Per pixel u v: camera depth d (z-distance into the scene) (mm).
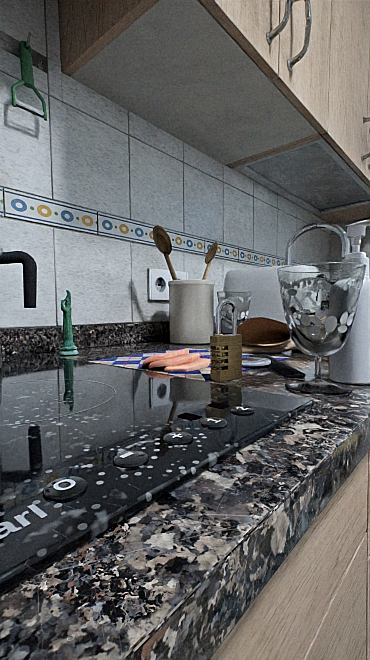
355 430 236
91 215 750
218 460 181
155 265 904
